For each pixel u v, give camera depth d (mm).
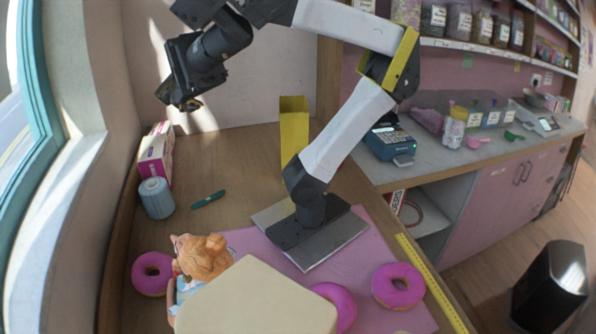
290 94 1008
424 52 1039
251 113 1006
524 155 1006
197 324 146
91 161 472
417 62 419
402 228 605
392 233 594
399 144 832
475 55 1113
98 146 519
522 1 814
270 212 641
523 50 1049
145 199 577
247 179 757
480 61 1140
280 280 176
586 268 763
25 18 291
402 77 428
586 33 1301
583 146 1554
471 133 1041
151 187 585
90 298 357
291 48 912
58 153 499
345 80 1024
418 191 1327
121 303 419
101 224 490
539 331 891
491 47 933
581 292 658
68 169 445
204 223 619
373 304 452
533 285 950
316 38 914
